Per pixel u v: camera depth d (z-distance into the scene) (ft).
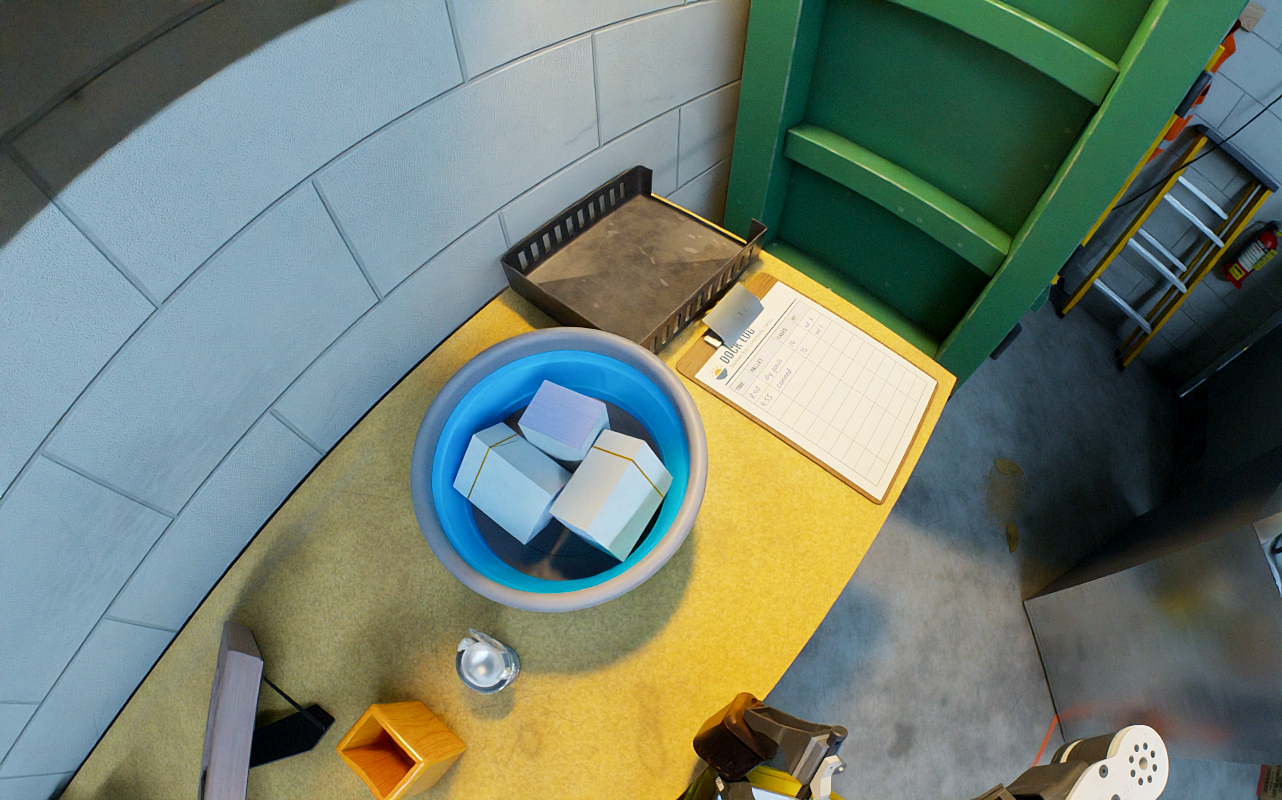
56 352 0.661
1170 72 0.872
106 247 0.693
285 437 1.660
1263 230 3.095
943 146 2.129
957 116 1.938
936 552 4.593
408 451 1.871
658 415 1.753
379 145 1.322
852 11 1.852
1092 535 4.590
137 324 0.877
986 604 4.287
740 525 1.768
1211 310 4.493
